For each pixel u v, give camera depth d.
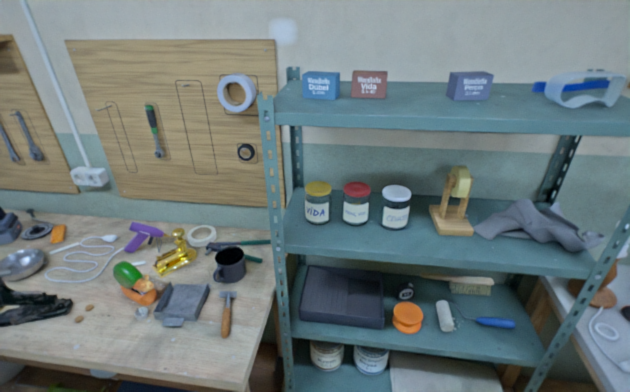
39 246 1.360
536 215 0.981
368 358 1.415
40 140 1.358
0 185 1.524
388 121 0.759
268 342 1.846
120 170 1.375
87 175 1.371
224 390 0.954
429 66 1.009
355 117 0.766
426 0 0.925
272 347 1.759
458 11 0.927
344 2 0.957
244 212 1.405
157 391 1.406
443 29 0.954
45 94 1.260
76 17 1.095
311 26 1.002
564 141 1.055
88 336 0.993
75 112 1.281
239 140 1.220
